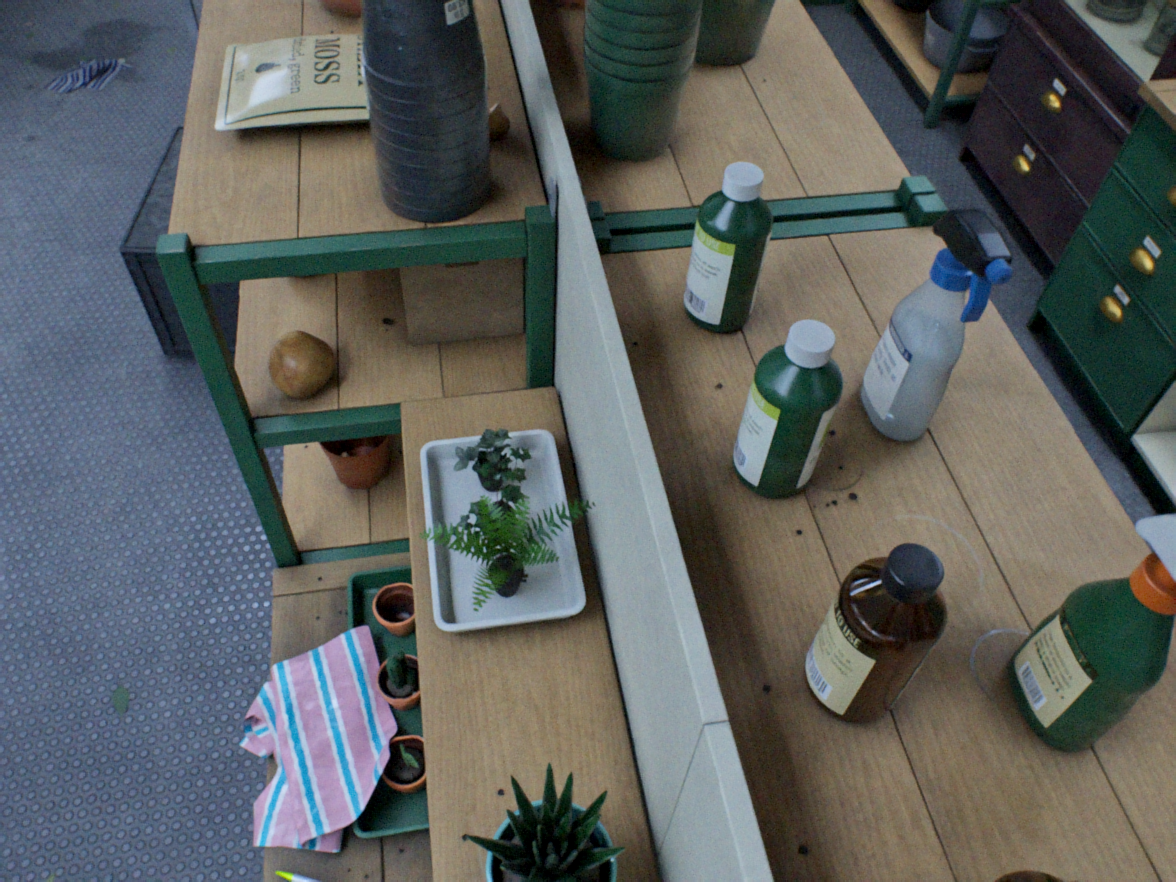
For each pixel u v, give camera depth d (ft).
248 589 8.028
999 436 2.994
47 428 9.038
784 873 2.154
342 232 3.510
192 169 3.715
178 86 12.773
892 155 3.935
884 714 2.401
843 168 3.866
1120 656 2.060
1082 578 2.674
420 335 4.433
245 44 4.124
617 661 3.238
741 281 3.051
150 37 13.533
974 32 13.285
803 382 2.473
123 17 13.855
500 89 4.147
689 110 4.096
